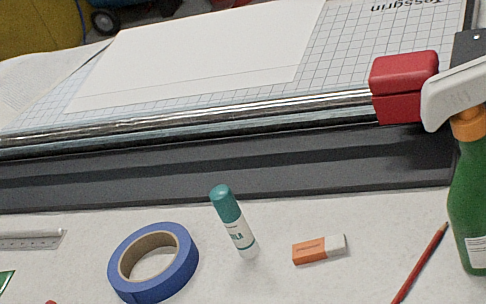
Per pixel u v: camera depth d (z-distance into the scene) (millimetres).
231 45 1287
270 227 956
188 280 939
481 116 676
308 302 843
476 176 707
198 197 1036
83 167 1216
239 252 928
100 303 970
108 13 3737
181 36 1381
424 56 911
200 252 971
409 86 904
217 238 978
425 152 943
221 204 879
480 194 716
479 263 761
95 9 3760
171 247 999
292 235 931
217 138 1120
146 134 1185
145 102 1257
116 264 974
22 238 1137
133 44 1432
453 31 1080
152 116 1102
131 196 1109
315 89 1102
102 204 1111
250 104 1029
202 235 994
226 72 1228
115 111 1274
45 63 1522
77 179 1197
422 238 847
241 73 1208
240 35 1301
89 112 1306
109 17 3750
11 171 1295
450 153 924
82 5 3940
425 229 856
